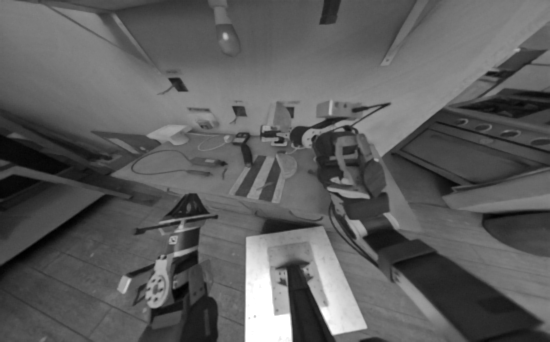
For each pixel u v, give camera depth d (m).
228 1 0.323
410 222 0.347
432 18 0.285
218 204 0.854
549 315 0.670
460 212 1.094
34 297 0.828
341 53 0.367
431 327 0.661
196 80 0.531
